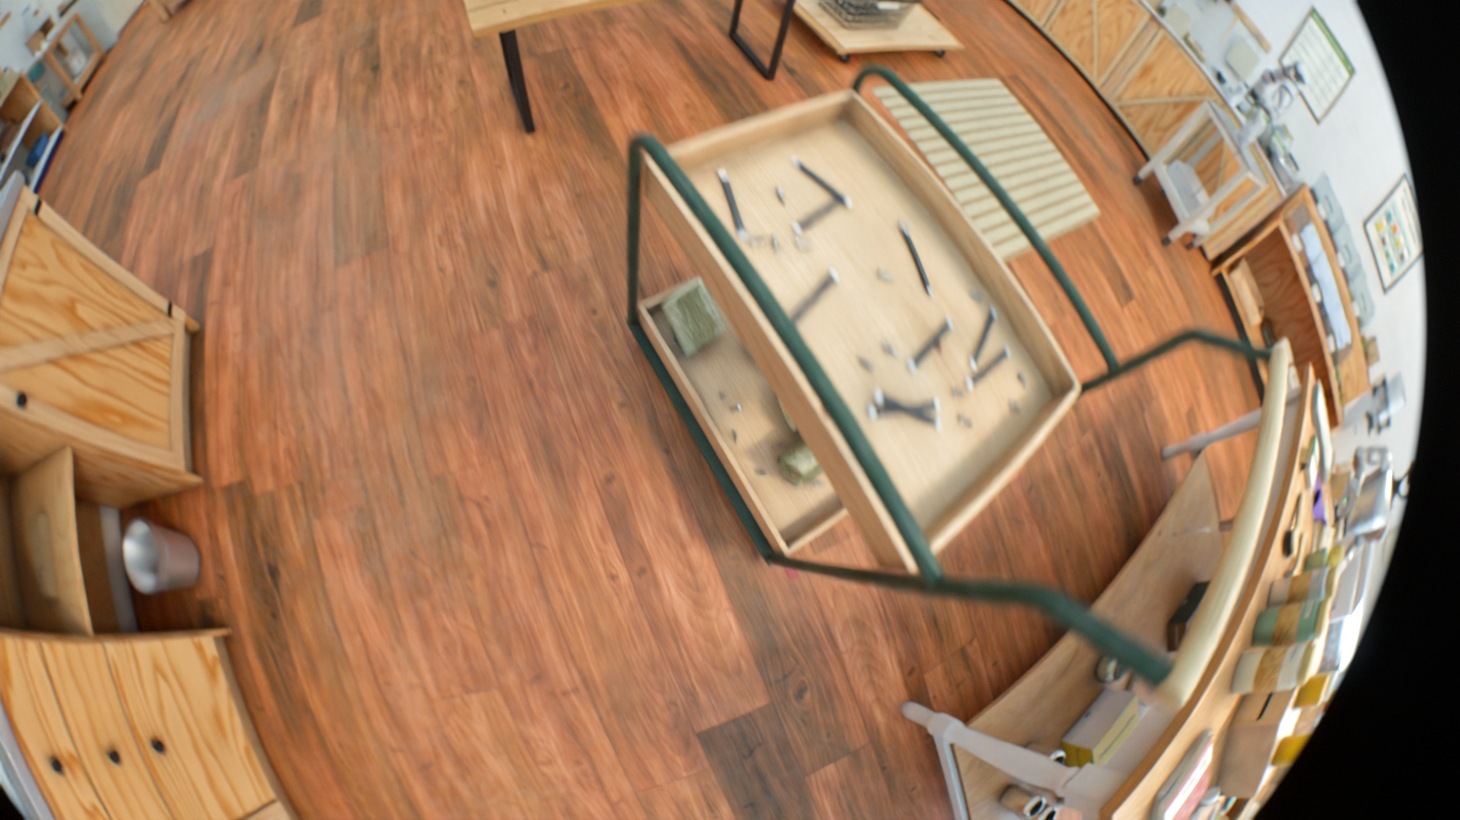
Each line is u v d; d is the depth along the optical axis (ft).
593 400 3.803
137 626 2.540
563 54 5.478
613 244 4.362
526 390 3.821
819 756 2.645
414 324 4.022
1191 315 4.315
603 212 4.499
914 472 1.694
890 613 3.122
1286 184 2.374
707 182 2.209
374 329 3.995
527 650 3.026
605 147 4.828
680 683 2.951
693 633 3.111
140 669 1.503
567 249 4.334
